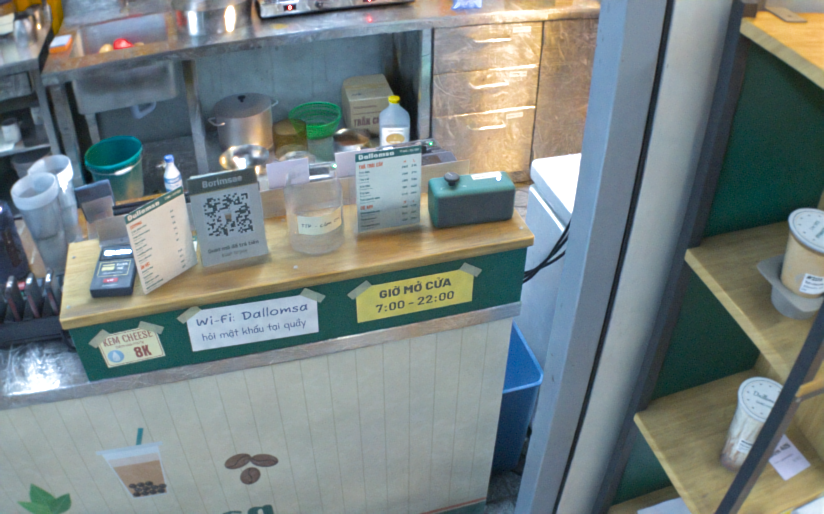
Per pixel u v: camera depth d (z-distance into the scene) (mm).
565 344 1166
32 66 2466
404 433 1475
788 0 865
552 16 2764
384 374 1349
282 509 1529
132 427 1253
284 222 1237
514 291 1298
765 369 1304
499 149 3099
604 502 1453
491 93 2918
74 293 1088
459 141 3018
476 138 3032
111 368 1144
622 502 1519
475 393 1460
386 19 2614
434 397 1431
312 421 1374
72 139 2532
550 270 1825
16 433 1183
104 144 2865
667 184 1006
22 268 1341
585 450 1378
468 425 1521
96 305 1068
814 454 1169
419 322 1277
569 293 1121
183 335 1146
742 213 1050
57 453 1242
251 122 3067
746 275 987
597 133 945
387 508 1636
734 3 815
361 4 2680
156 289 1100
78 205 3174
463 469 1621
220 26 2508
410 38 2996
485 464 1634
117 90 2542
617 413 1330
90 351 1110
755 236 1061
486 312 1307
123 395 1200
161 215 1050
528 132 3087
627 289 1118
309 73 3348
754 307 934
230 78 3245
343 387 1339
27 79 2486
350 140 3214
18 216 2837
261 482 1450
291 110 3304
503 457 2047
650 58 866
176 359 1172
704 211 996
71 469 1278
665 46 865
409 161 1153
